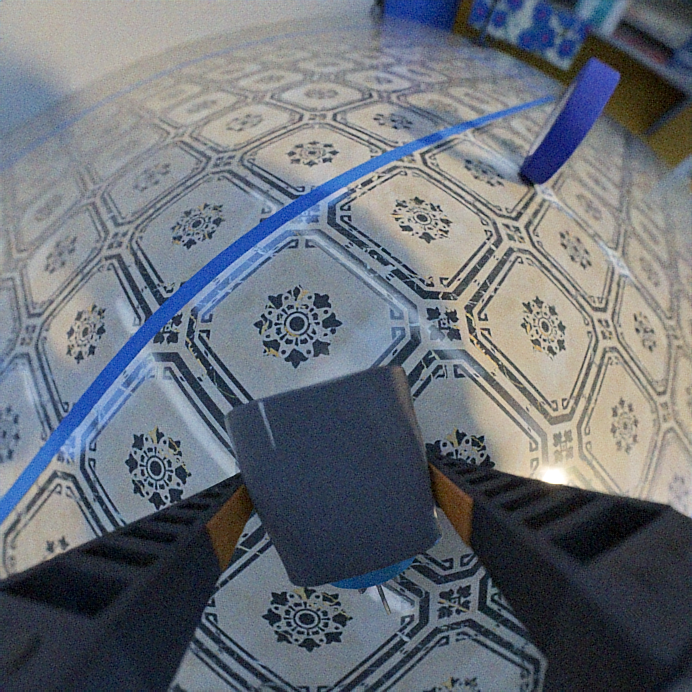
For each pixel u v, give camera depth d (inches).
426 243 5.94
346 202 6.19
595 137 11.73
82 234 5.57
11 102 8.03
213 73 9.92
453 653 3.11
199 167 6.54
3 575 2.49
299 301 5.24
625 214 8.29
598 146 11.08
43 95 9.27
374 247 5.78
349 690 2.77
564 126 4.45
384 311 5.30
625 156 11.75
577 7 19.87
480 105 9.84
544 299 5.80
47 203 6.05
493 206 6.72
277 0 15.10
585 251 6.71
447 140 7.82
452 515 2.28
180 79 9.78
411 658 3.08
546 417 4.85
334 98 8.49
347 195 6.28
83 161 6.92
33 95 8.79
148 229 5.67
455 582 3.69
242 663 2.82
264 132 7.27
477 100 10.10
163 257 5.40
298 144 7.02
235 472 4.16
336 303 5.28
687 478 4.42
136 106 8.60
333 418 2.59
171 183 6.29
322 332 5.08
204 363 4.72
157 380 4.52
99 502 3.54
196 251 5.49
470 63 13.74
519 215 6.75
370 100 8.60
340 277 5.47
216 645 2.90
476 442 4.62
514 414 4.83
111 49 10.41
